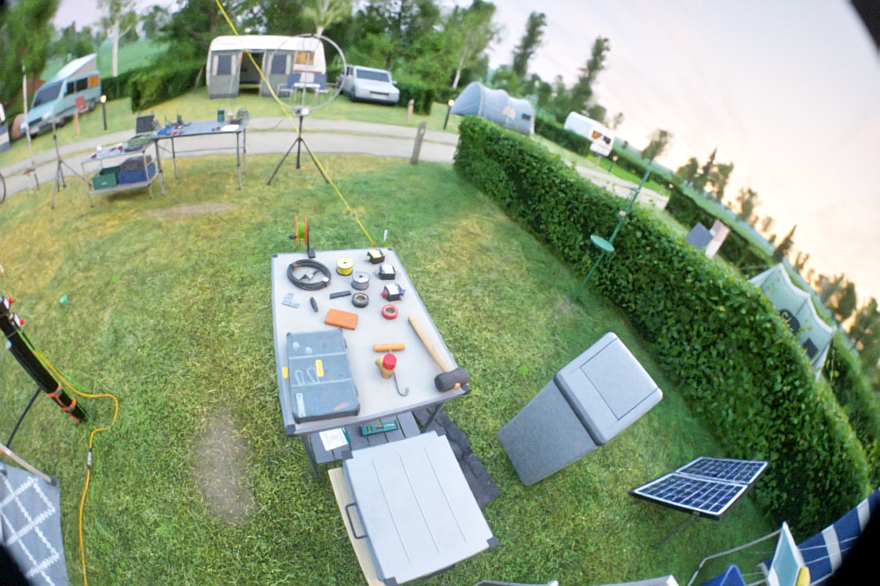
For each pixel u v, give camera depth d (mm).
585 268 2828
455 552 513
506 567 878
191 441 975
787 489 671
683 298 1829
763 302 1264
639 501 1159
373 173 4069
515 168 3578
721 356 1567
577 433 964
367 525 533
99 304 1252
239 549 696
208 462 935
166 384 1126
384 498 598
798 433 742
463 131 4464
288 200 2909
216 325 1529
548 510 1129
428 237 2960
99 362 994
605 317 2582
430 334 992
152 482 730
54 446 485
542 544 976
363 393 759
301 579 686
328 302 991
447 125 9581
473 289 2433
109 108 6490
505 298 2461
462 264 2678
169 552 526
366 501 582
